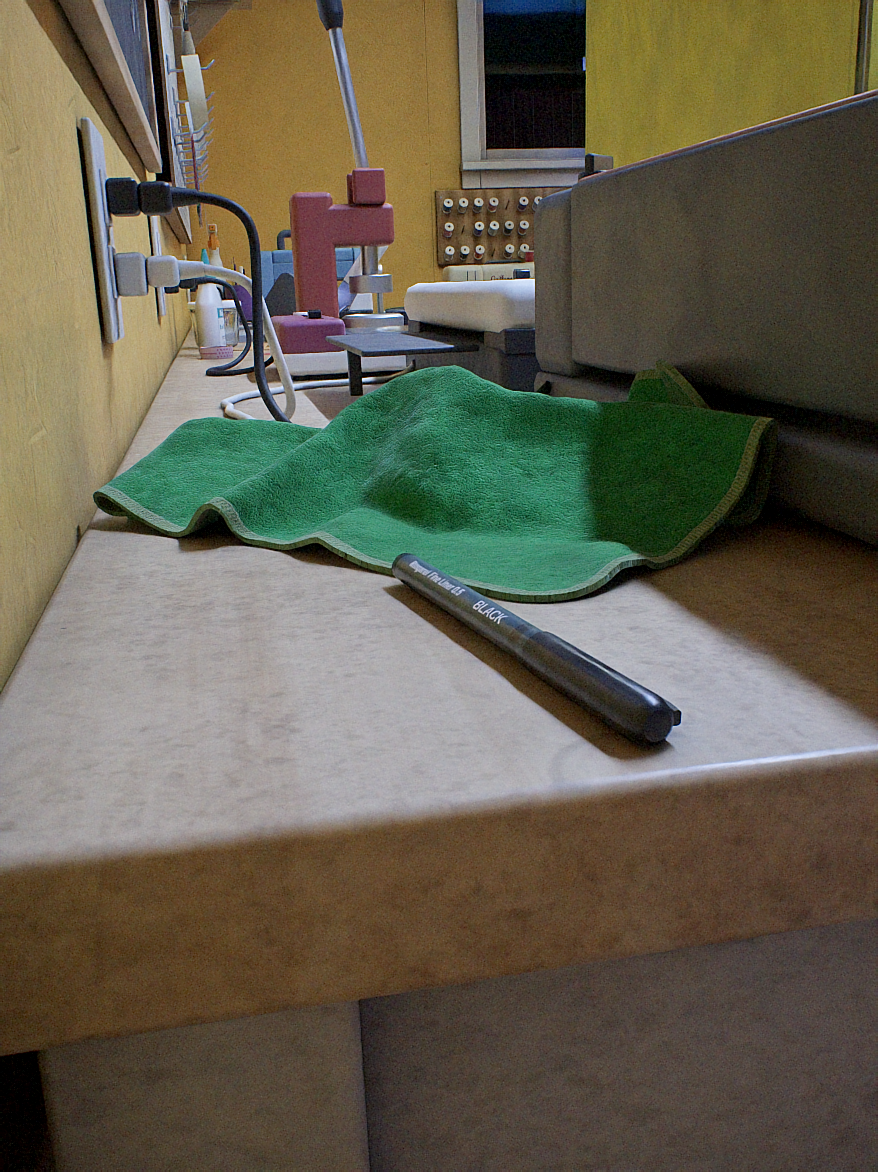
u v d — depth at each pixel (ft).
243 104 10.541
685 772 0.661
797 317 1.164
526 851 0.644
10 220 1.129
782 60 4.035
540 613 0.980
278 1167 0.705
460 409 1.363
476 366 2.482
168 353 4.626
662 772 0.660
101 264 1.897
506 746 0.704
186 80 5.204
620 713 0.692
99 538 1.351
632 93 5.478
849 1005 0.840
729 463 1.219
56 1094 0.661
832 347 1.103
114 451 1.986
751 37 4.232
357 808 0.629
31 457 1.128
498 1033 0.783
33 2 1.447
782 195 1.173
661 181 1.477
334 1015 0.685
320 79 10.619
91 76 2.194
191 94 5.223
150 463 1.462
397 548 1.199
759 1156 0.861
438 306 2.840
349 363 2.803
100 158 1.970
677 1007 0.809
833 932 0.820
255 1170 0.702
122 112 2.690
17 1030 0.609
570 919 0.662
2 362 1.020
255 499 1.302
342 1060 0.694
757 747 0.688
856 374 1.066
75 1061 0.658
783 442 1.225
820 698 0.762
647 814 0.654
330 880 0.624
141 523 1.430
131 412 2.440
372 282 4.475
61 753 0.720
